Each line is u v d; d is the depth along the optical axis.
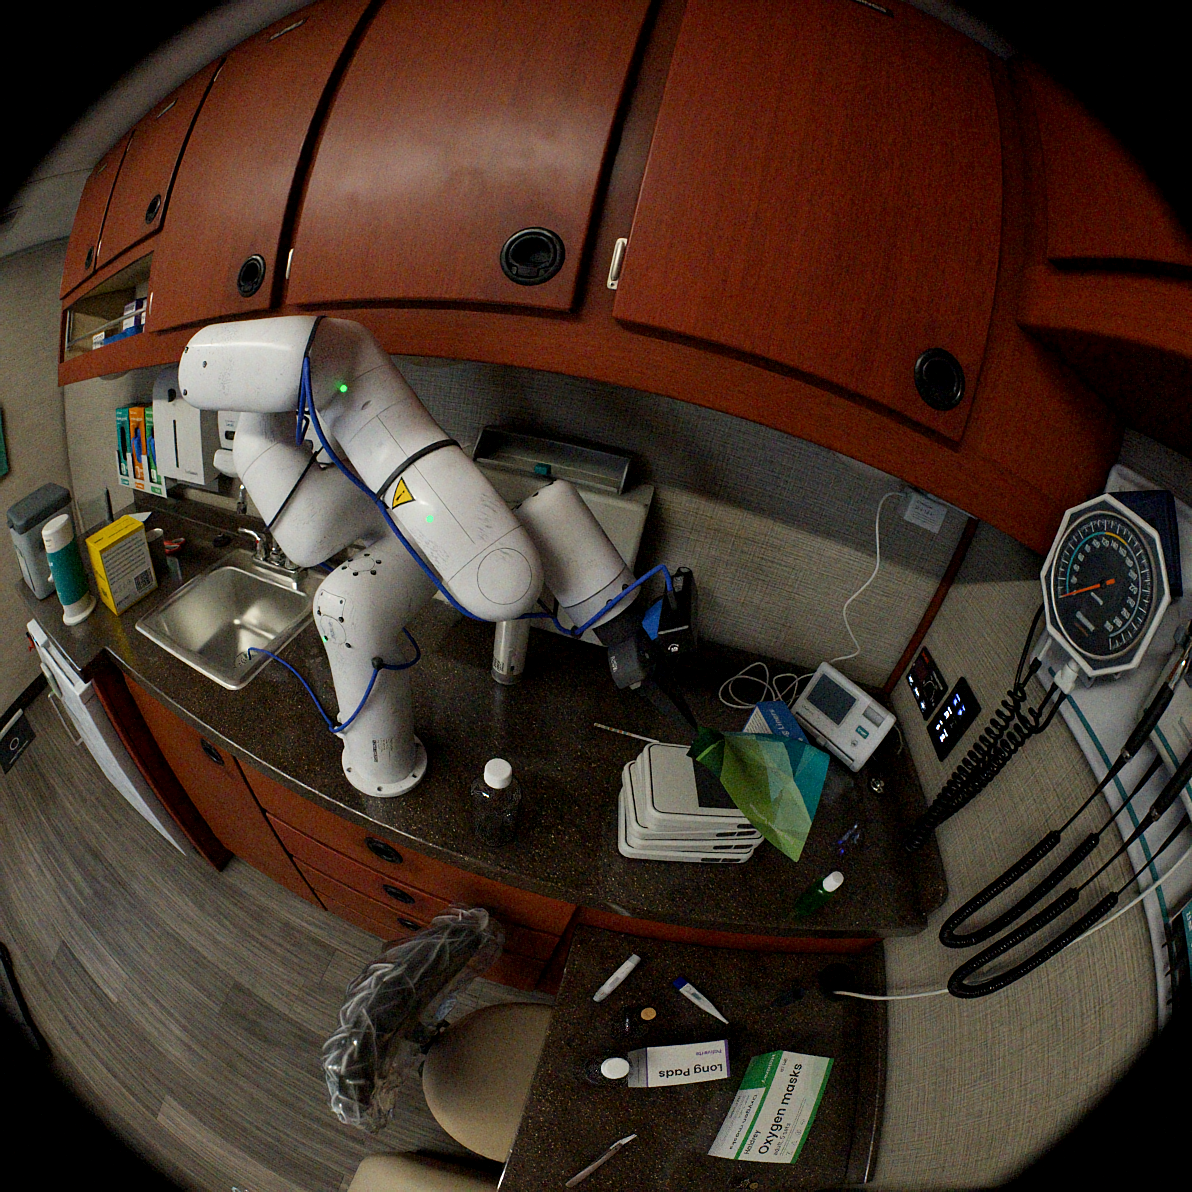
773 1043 0.462
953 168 0.200
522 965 0.787
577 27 0.193
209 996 0.663
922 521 0.523
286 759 0.572
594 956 0.590
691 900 0.530
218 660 0.856
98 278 0.391
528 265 0.372
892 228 0.273
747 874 0.571
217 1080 0.429
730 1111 0.356
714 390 0.426
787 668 0.906
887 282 0.307
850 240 0.296
